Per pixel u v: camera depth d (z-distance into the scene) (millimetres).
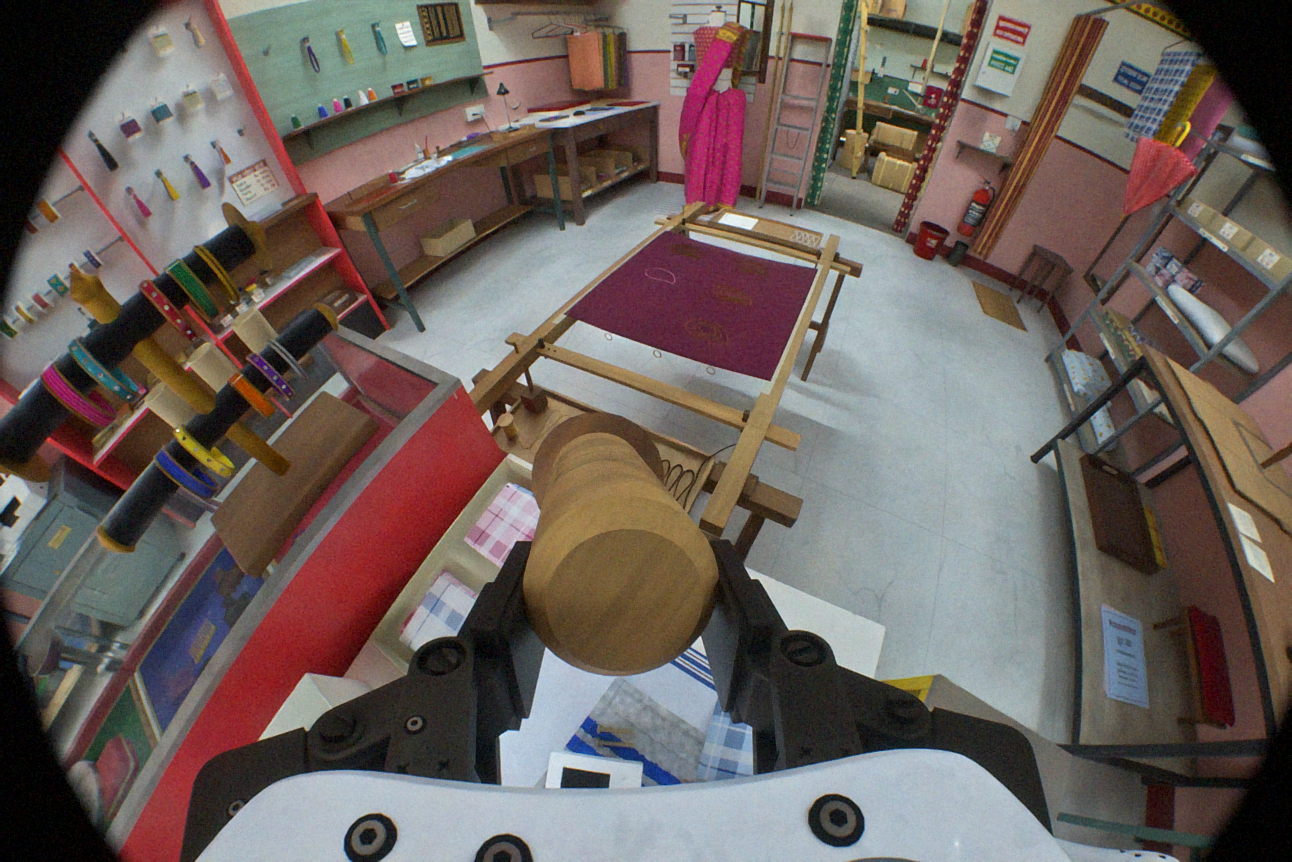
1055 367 1854
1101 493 1083
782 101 2271
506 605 73
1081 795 651
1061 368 1684
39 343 516
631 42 2343
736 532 1267
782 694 55
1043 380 1769
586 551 76
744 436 743
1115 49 923
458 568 440
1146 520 957
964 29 2786
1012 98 1514
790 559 1208
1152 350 811
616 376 864
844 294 2140
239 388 247
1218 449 537
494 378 843
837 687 55
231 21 626
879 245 2635
